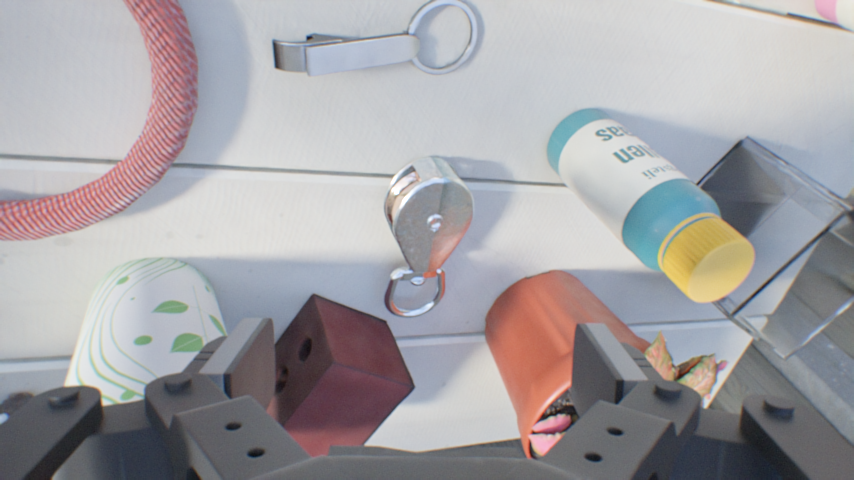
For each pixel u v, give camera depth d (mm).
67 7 221
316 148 283
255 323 160
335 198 302
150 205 273
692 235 246
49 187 255
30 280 275
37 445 102
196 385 123
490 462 101
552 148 317
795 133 383
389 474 98
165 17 219
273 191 289
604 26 297
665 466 104
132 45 235
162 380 125
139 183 249
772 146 383
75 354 251
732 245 239
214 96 255
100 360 233
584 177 293
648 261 265
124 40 233
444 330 380
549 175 337
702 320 475
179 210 279
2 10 215
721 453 118
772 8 327
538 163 330
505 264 366
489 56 286
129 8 218
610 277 404
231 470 87
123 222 274
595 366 148
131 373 223
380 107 282
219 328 272
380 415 323
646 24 304
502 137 313
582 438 97
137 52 237
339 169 294
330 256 321
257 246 303
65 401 115
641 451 94
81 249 274
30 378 302
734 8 318
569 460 91
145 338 240
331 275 328
